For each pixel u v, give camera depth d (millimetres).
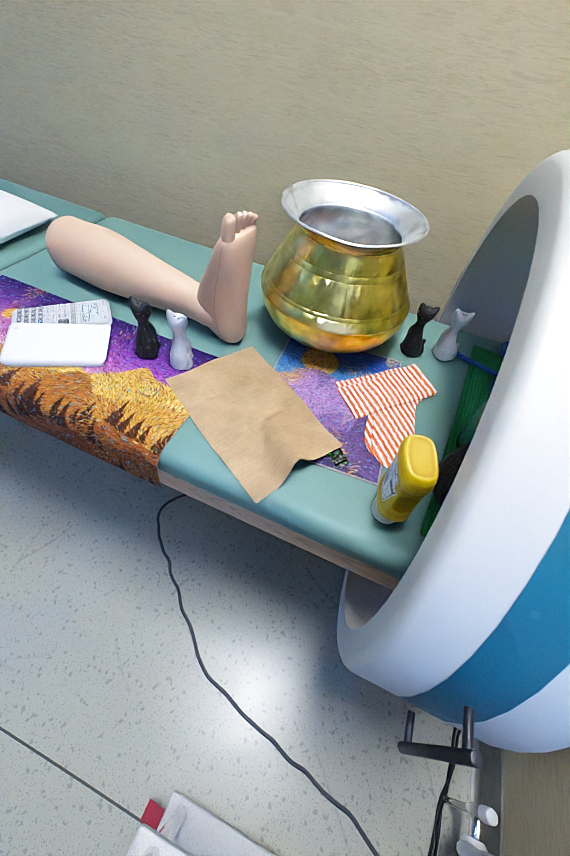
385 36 702
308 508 534
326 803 841
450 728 949
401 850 811
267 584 1120
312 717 931
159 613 1039
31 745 850
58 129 1098
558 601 298
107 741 866
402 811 847
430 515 544
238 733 897
